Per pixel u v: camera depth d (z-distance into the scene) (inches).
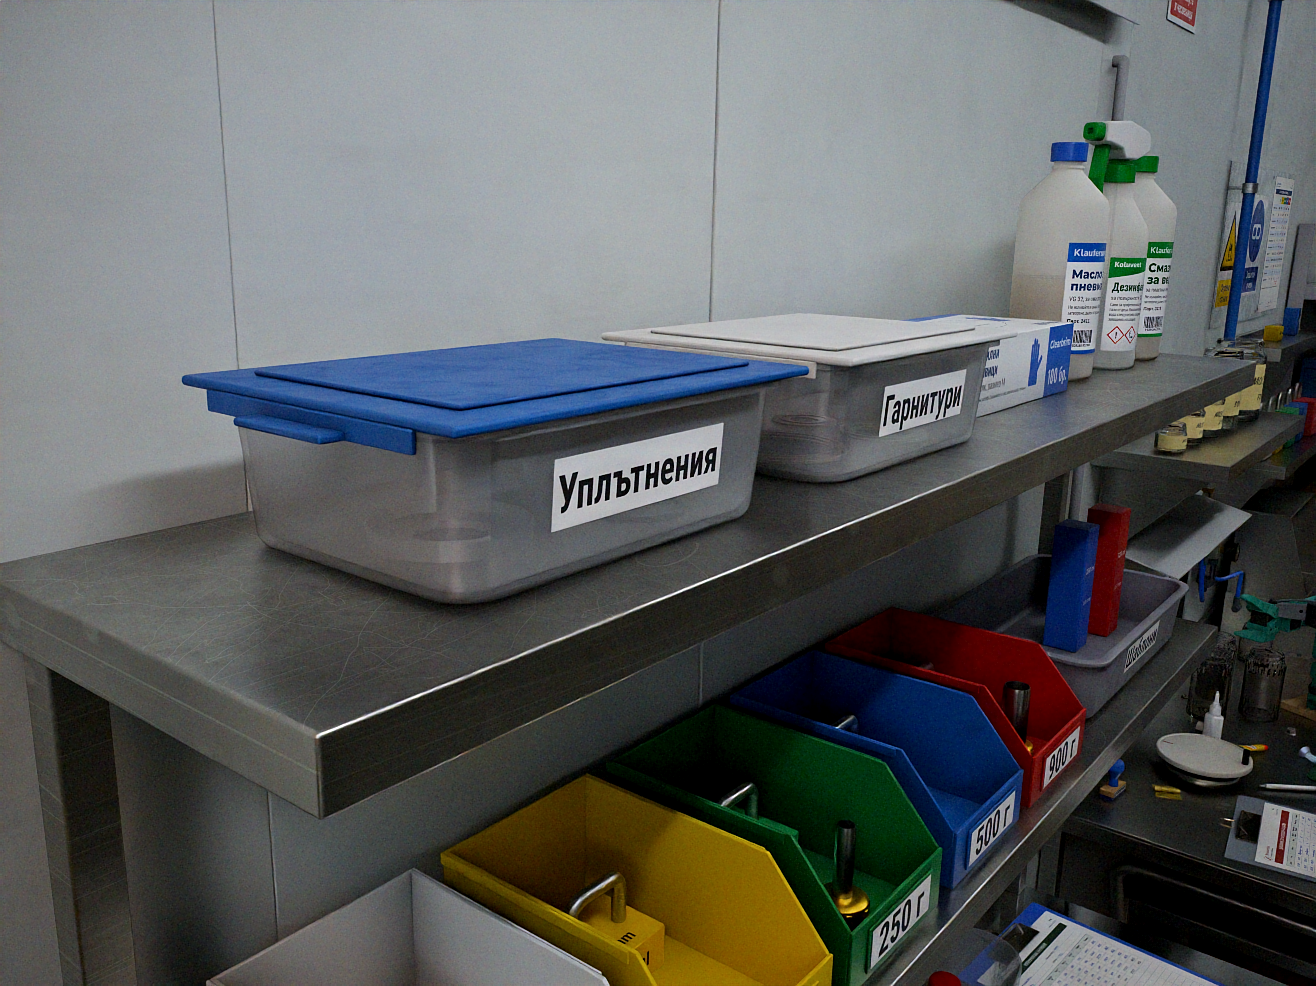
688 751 36.08
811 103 38.25
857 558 23.87
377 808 27.99
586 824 32.37
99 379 20.89
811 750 34.74
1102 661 44.42
